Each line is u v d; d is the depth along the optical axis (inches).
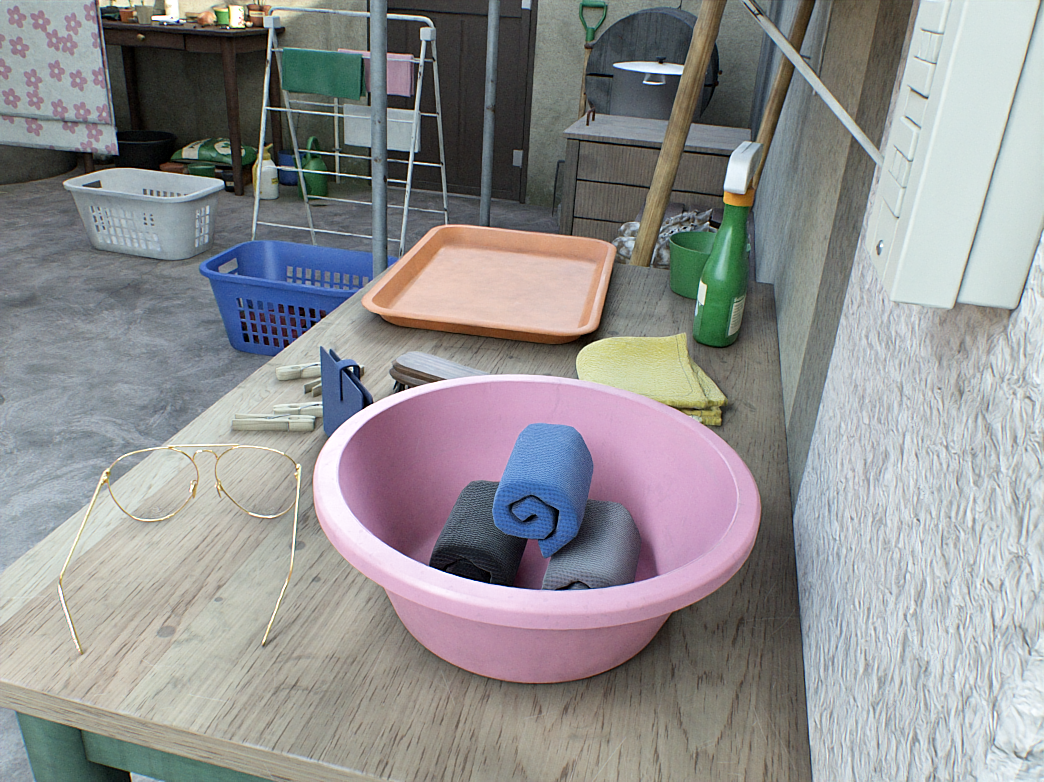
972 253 10.81
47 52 101.38
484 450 26.21
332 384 28.60
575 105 174.15
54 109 104.21
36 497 76.92
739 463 22.52
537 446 22.00
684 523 23.54
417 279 45.74
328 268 113.72
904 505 14.88
